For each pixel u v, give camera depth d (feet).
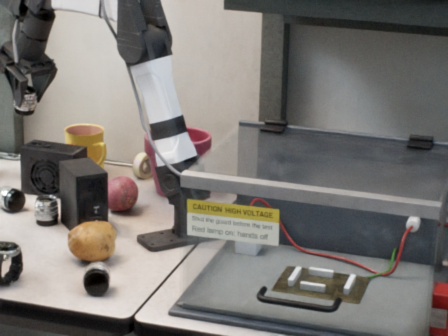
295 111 8.052
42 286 6.433
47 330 6.497
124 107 8.456
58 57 8.501
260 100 7.902
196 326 5.999
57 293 6.349
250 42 8.002
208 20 8.050
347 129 7.974
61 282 6.489
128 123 8.485
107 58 8.379
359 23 7.503
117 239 7.116
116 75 8.398
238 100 8.160
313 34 7.845
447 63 7.620
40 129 8.732
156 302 6.266
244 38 8.007
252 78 8.078
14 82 7.627
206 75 8.179
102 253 6.671
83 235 6.648
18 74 7.577
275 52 7.764
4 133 8.615
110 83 8.433
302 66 7.938
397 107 7.816
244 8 6.731
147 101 7.002
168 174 6.985
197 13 8.059
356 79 7.846
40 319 6.234
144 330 6.047
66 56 8.478
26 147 7.762
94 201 7.078
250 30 7.976
